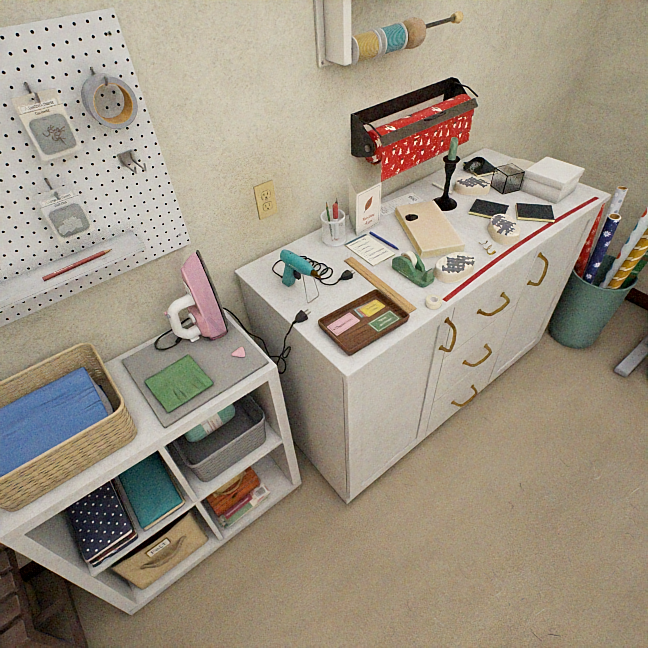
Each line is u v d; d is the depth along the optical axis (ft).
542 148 7.600
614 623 4.726
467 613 4.859
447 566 5.196
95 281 3.722
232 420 5.195
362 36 3.816
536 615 4.813
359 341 3.803
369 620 4.860
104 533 4.121
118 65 2.976
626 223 7.539
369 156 4.635
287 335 4.360
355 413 4.174
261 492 5.748
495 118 6.221
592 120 7.188
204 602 5.066
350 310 4.080
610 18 6.359
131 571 4.679
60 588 4.803
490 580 5.071
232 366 4.083
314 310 4.138
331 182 4.907
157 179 3.575
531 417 6.530
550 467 5.977
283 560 5.335
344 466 4.995
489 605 4.900
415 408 5.263
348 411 4.051
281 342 4.627
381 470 5.685
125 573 4.634
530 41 5.759
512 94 6.160
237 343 4.284
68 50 2.765
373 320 3.969
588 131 7.315
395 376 4.355
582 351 7.353
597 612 4.803
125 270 3.841
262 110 3.901
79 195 3.271
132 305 4.163
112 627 4.940
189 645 4.786
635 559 5.145
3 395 3.843
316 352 3.858
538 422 6.466
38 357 3.853
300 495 5.886
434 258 4.596
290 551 5.402
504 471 5.972
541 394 6.803
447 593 5.003
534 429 6.390
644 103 6.525
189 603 5.066
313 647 4.716
